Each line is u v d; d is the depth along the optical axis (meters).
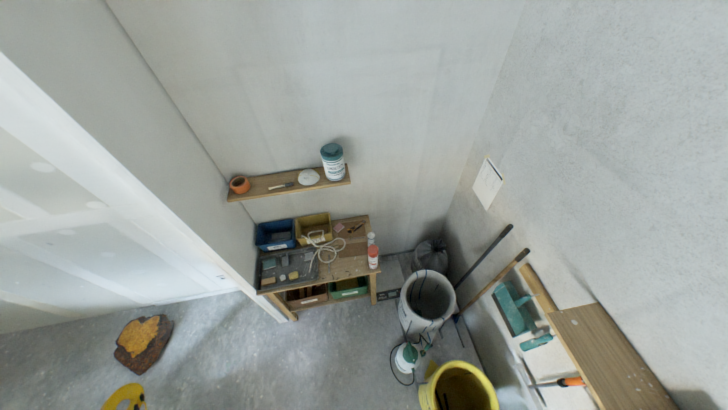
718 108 0.591
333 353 2.127
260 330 2.252
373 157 1.577
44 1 0.647
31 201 1.290
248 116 1.223
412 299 2.278
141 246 1.716
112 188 1.320
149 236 1.654
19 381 2.057
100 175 1.249
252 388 1.988
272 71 1.090
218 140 1.291
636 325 0.841
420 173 1.774
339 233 1.914
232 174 1.472
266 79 1.110
